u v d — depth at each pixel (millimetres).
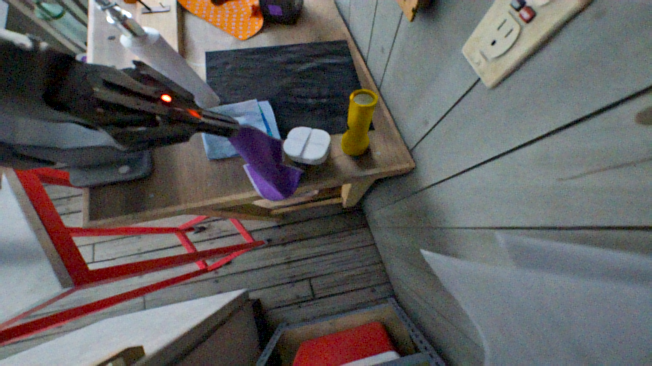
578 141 141
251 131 255
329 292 1090
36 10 679
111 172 348
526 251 92
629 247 133
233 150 371
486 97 197
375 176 390
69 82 155
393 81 361
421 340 673
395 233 683
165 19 455
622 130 120
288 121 398
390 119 403
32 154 289
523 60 155
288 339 940
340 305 1072
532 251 89
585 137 137
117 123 167
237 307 855
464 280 102
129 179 354
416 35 264
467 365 459
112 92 170
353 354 753
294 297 1081
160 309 902
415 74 293
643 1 99
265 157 286
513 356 99
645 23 101
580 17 121
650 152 112
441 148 291
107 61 441
